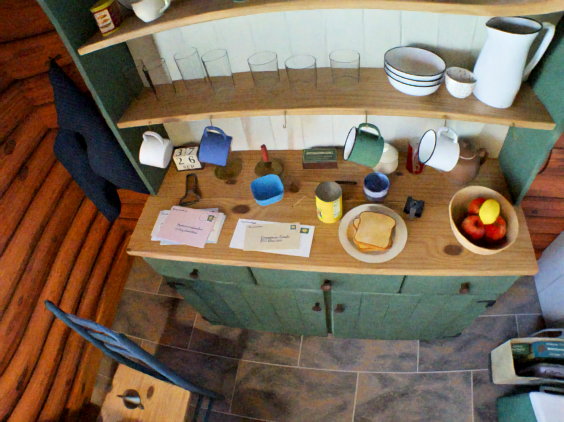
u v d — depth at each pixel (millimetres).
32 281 1265
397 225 928
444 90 770
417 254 882
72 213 1566
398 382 1424
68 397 1435
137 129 1034
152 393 1149
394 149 1023
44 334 1312
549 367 1091
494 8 483
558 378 1102
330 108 780
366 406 1384
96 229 1774
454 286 933
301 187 1092
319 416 1394
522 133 823
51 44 946
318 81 859
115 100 900
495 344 1410
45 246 1366
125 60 913
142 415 1092
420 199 989
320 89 834
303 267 929
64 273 1490
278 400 1475
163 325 1806
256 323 1515
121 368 1226
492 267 809
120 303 1931
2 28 904
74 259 1583
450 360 1427
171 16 653
